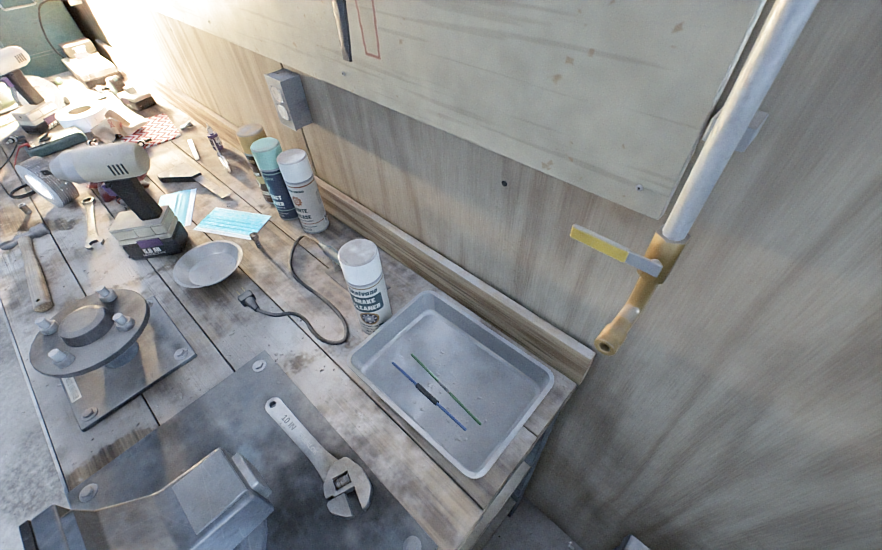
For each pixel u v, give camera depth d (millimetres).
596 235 423
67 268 960
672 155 376
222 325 821
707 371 517
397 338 776
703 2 299
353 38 600
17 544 1344
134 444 655
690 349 516
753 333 443
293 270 912
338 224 1026
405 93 589
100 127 1368
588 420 791
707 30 306
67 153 787
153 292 893
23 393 1732
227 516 472
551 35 391
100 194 1129
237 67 1005
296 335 795
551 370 717
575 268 577
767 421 496
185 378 741
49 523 400
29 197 1179
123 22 1497
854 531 498
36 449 1562
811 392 434
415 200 775
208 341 795
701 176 331
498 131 507
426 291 792
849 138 300
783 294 397
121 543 418
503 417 661
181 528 461
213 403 698
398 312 760
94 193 1177
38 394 733
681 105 347
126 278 928
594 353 636
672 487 720
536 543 1277
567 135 441
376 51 581
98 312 698
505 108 479
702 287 454
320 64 702
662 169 390
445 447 632
